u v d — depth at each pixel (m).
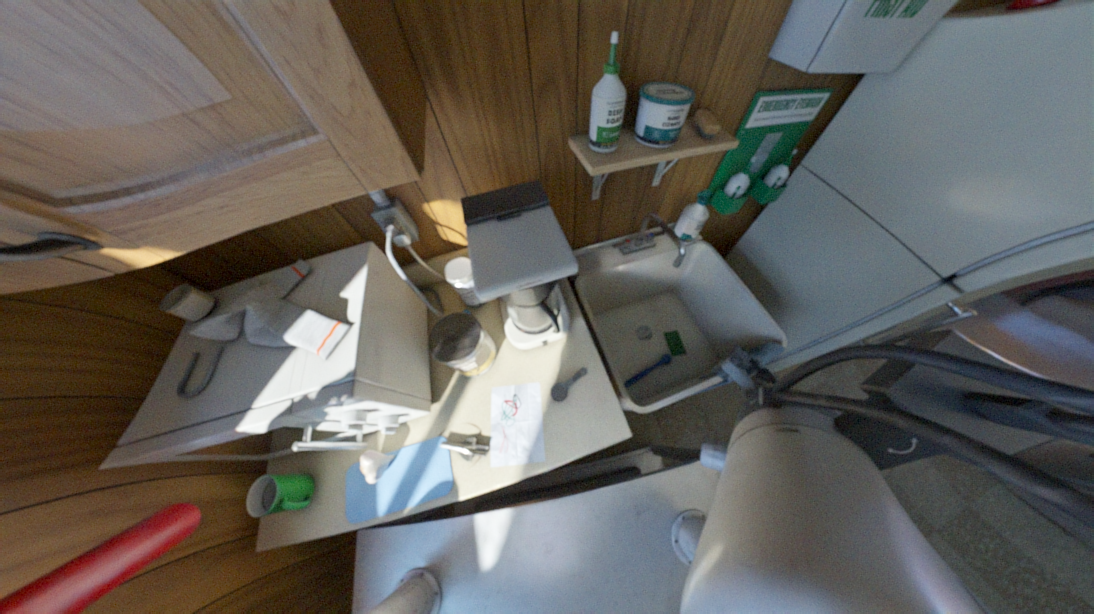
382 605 0.381
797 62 0.465
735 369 0.202
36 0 0.104
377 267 0.511
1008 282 0.856
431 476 0.498
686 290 1.106
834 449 0.090
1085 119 0.350
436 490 0.484
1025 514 0.956
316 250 0.569
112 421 0.332
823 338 0.906
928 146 0.492
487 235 0.445
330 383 0.351
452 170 0.533
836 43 0.408
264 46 0.134
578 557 0.519
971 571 0.866
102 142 0.138
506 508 0.582
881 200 0.620
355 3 0.167
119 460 0.285
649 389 0.957
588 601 0.473
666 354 0.994
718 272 0.904
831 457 0.084
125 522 0.319
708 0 0.401
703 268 0.973
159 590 0.329
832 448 0.090
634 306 1.161
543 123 0.514
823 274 0.843
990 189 0.425
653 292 1.154
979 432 0.072
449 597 0.479
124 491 0.325
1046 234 0.388
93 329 0.339
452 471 0.505
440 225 0.644
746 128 0.672
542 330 0.628
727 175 0.820
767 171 0.869
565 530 0.549
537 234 0.442
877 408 0.081
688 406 1.369
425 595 0.453
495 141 0.513
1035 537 0.919
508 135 0.511
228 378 0.354
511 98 0.455
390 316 0.509
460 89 0.416
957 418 0.075
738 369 0.202
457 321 0.547
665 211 0.898
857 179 0.663
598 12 0.381
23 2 0.104
